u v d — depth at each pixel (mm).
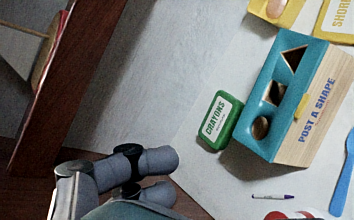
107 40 569
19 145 607
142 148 169
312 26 670
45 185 645
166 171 168
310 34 670
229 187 755
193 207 792
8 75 720
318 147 611
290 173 649
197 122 873
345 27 606
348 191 563
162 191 168
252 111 597
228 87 812
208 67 856
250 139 589
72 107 610
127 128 888
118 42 764
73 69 571
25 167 636
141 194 167
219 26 811
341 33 610
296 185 635
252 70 766
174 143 927
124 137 900
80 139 863
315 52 525
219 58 850
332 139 599
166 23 776
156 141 930
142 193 167
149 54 802
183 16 779
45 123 604
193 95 885
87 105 819
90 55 570
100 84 802
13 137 791
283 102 552
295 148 575
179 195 828
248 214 704
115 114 857
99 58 580
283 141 552
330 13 633
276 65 576
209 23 802
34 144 618
